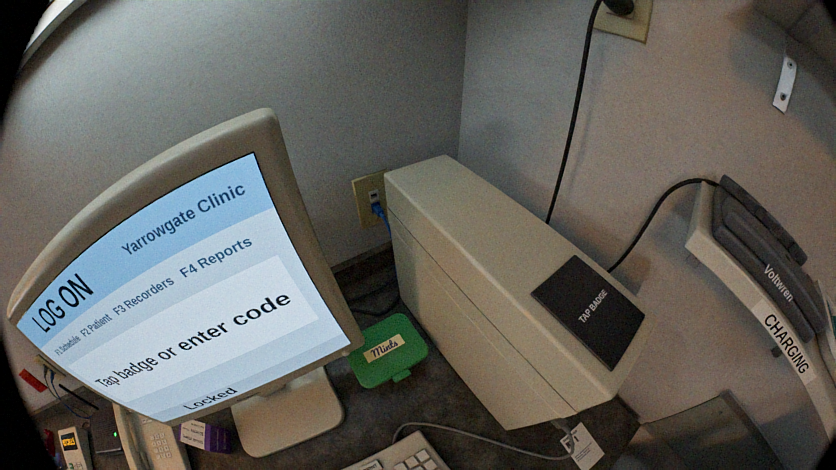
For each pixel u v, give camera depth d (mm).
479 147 465
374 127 382
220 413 285
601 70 222
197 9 125
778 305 51
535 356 184
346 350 317
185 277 126
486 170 476
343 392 369
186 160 97
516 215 259
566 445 294
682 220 206
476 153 479
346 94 321
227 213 130
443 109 437
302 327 237
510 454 296
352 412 344
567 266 206
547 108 312
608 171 274
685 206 198
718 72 109
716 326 179
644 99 196
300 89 277
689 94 149
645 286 274
